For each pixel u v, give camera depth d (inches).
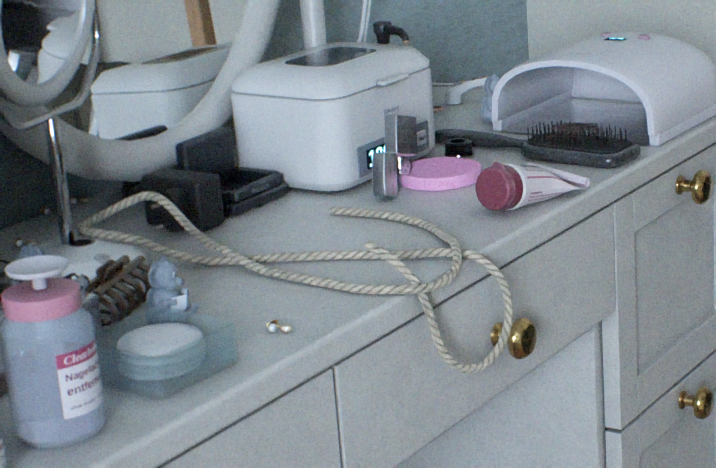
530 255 53.04
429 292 47.47
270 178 55.99
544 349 54.73
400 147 56.31
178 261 50.12
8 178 55.23
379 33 63.15
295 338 43.24
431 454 65.40
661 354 63.95
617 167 58.74
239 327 44.23
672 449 66.46
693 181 62.05
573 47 64.44
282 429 42.29
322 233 52.35
